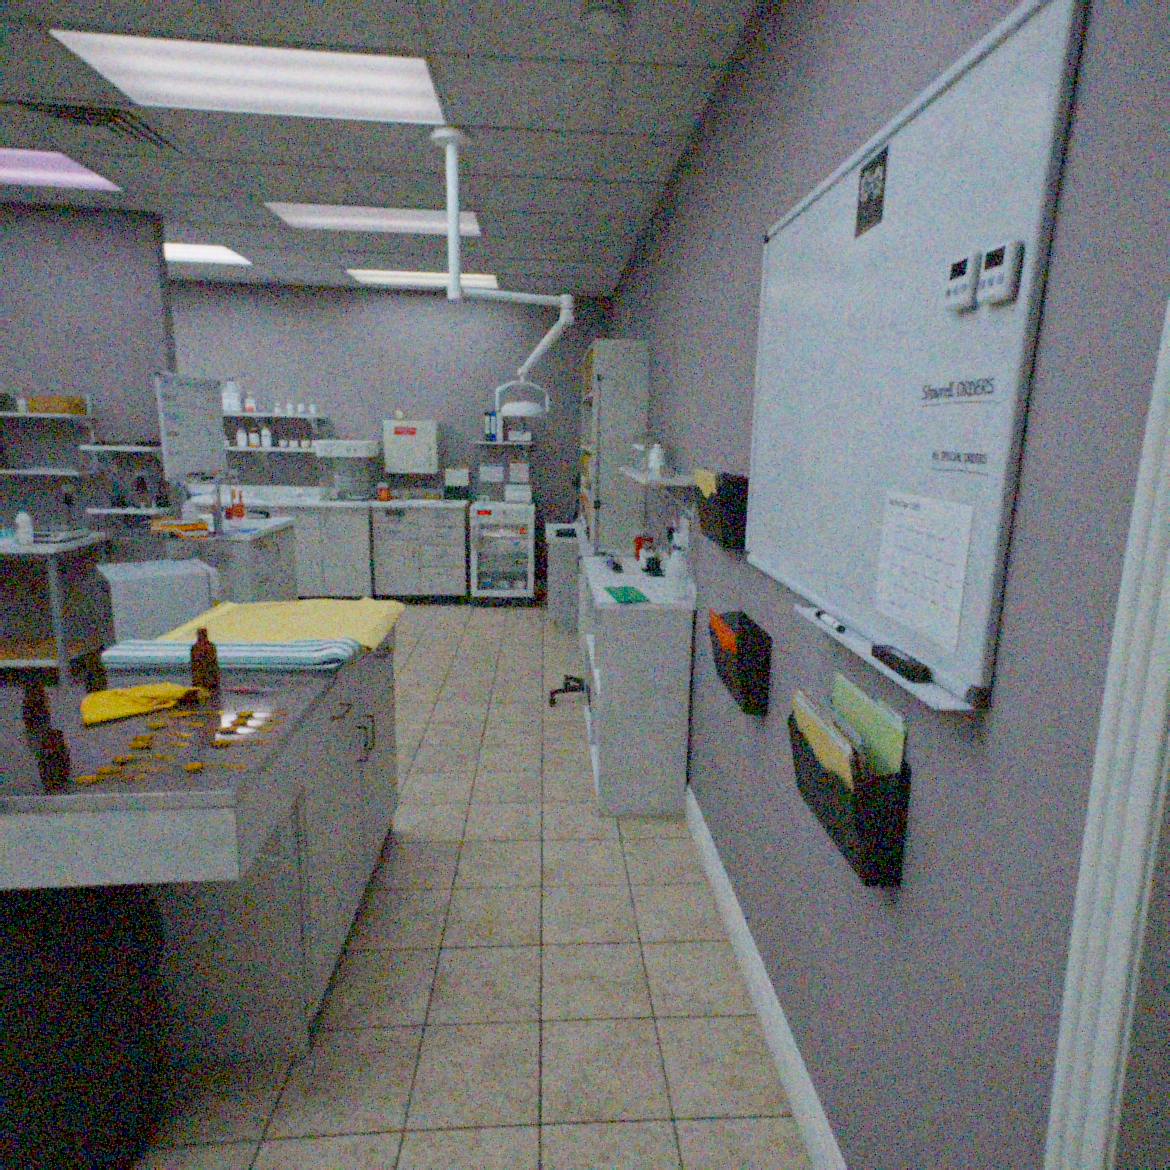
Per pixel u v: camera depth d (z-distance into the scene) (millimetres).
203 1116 1846
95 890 1651
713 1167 1735
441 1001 2197
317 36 2494
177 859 1455
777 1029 1986
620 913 2598
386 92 2884
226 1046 1985
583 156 3484
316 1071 1966
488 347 7081
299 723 1802
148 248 4660
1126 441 835
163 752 1602
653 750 3192
